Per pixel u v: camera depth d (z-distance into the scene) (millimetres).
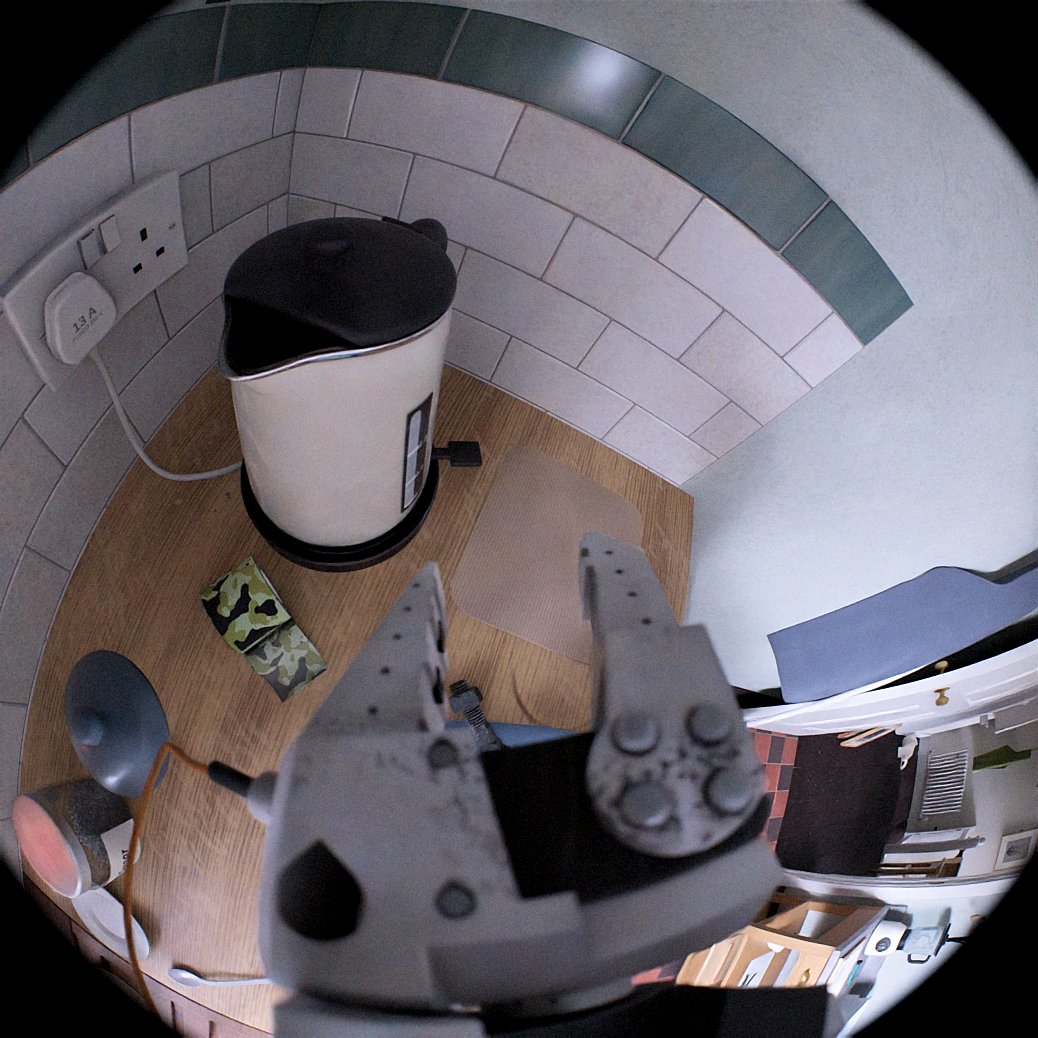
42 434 123
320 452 182
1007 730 1067
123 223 99
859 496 388
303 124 193
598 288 306
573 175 223
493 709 301
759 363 308
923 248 136
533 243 285
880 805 1600
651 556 427
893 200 123
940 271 139
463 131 203
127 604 210
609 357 366
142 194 98
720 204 204
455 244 302
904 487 338
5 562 99
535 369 408
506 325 369
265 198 240
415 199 266
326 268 134
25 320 62
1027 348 105
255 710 230
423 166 236
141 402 233
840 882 732
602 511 422
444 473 374
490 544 359
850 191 142
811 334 259
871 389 272
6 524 99
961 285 131
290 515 234
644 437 443
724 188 191
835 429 332
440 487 367
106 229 88
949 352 186
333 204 277
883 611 544
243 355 190
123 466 237
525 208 258
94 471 197
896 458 315
